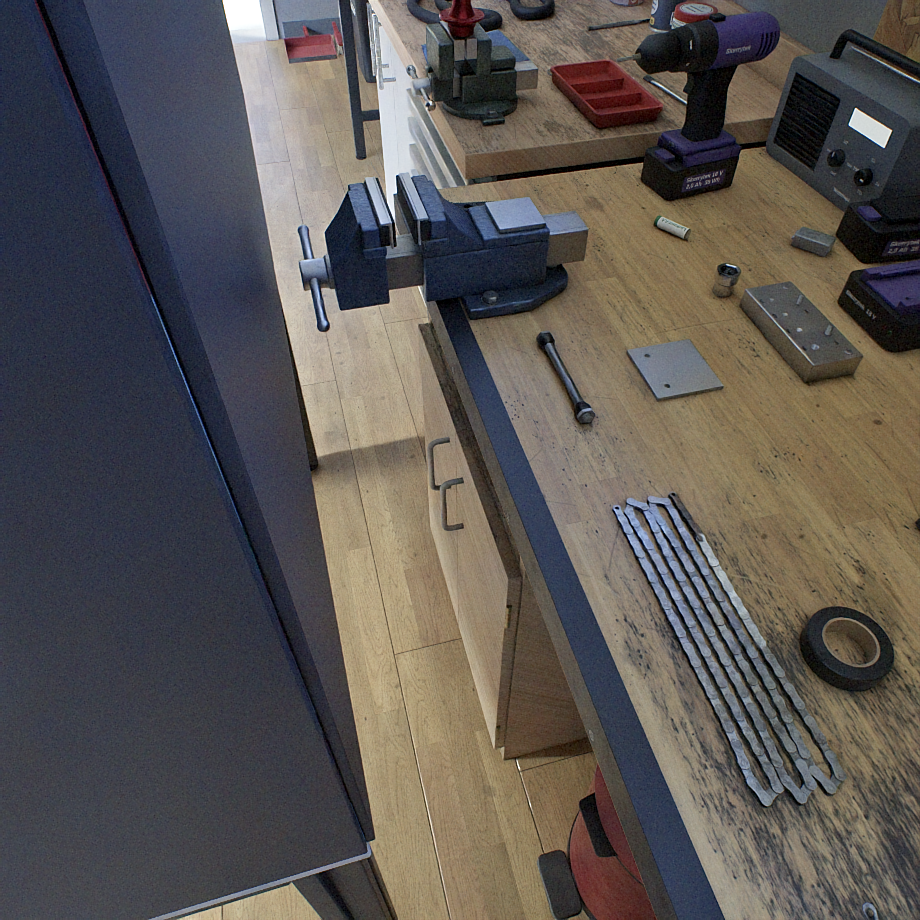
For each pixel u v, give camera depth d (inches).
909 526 24.86
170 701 9.42
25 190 4.44
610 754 19.88
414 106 58.24
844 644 21.89
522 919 45.21
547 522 24.90
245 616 8.46
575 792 50.27
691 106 37.67
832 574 23.56
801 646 21.67
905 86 36.61
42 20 4.05
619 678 21.09
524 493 25.76
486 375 30.00
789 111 41.17
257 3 165.00
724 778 19.27
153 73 6.30
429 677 55.94
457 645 57.75
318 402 76.59
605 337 31.77
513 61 43.99
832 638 22.02
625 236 37.32
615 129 44.00
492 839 48.27
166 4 8.69
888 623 22.36
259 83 133.99
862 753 19.71
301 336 84.04
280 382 17.07
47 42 4.03
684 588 22.96
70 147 4.33
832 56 39.13
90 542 6.85
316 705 11.19
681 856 17.96
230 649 8.90
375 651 57.40
